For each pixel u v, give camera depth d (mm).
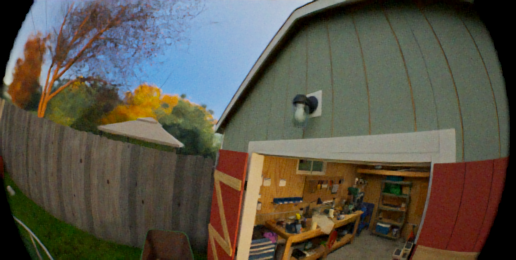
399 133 406
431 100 299
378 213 3466
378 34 499
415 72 355
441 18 165
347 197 3659
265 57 1316
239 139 1765
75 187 1280
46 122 976
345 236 2941
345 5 674
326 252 2350
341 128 673
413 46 345
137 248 1641
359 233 3253
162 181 2057
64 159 1212
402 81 412
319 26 888
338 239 2700
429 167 2360
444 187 187
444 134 239
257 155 1403
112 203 1617
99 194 1521
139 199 1853
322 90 818
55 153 1096
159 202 1996
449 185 171
